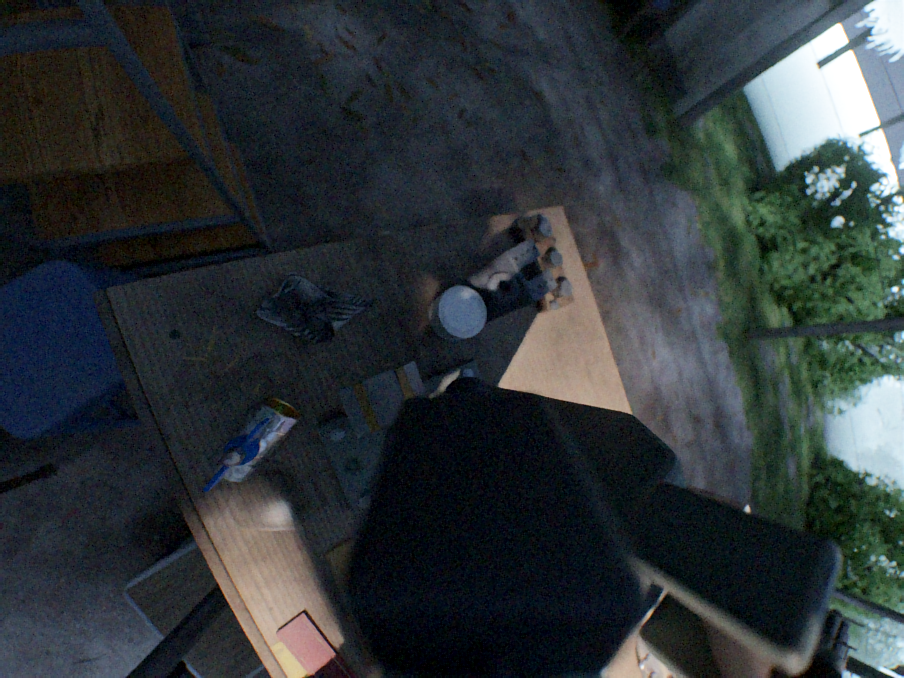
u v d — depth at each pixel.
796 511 2.851
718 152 2.883
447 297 0.273
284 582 0.222
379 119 1.171
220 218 0.680
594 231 1.714
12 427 0.370
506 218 0.368
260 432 0.195
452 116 1.341
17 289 0.388
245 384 0.227
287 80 1.021
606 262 1.731
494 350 0.337
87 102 0.426
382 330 0.282
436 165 1.270
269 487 0.226
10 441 0.619
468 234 0.339
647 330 1.849
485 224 0.352
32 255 0.674
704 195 2.525
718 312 2.369
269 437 0.199
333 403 0.255
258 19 0.987
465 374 0.294
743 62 1.924
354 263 0.277
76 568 0.645
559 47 1.800
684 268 2.176
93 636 0.636
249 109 0.955
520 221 0.349
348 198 1.079
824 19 1.486
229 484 0.215
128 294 0.199
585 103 1.844
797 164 3.025
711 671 0.059
